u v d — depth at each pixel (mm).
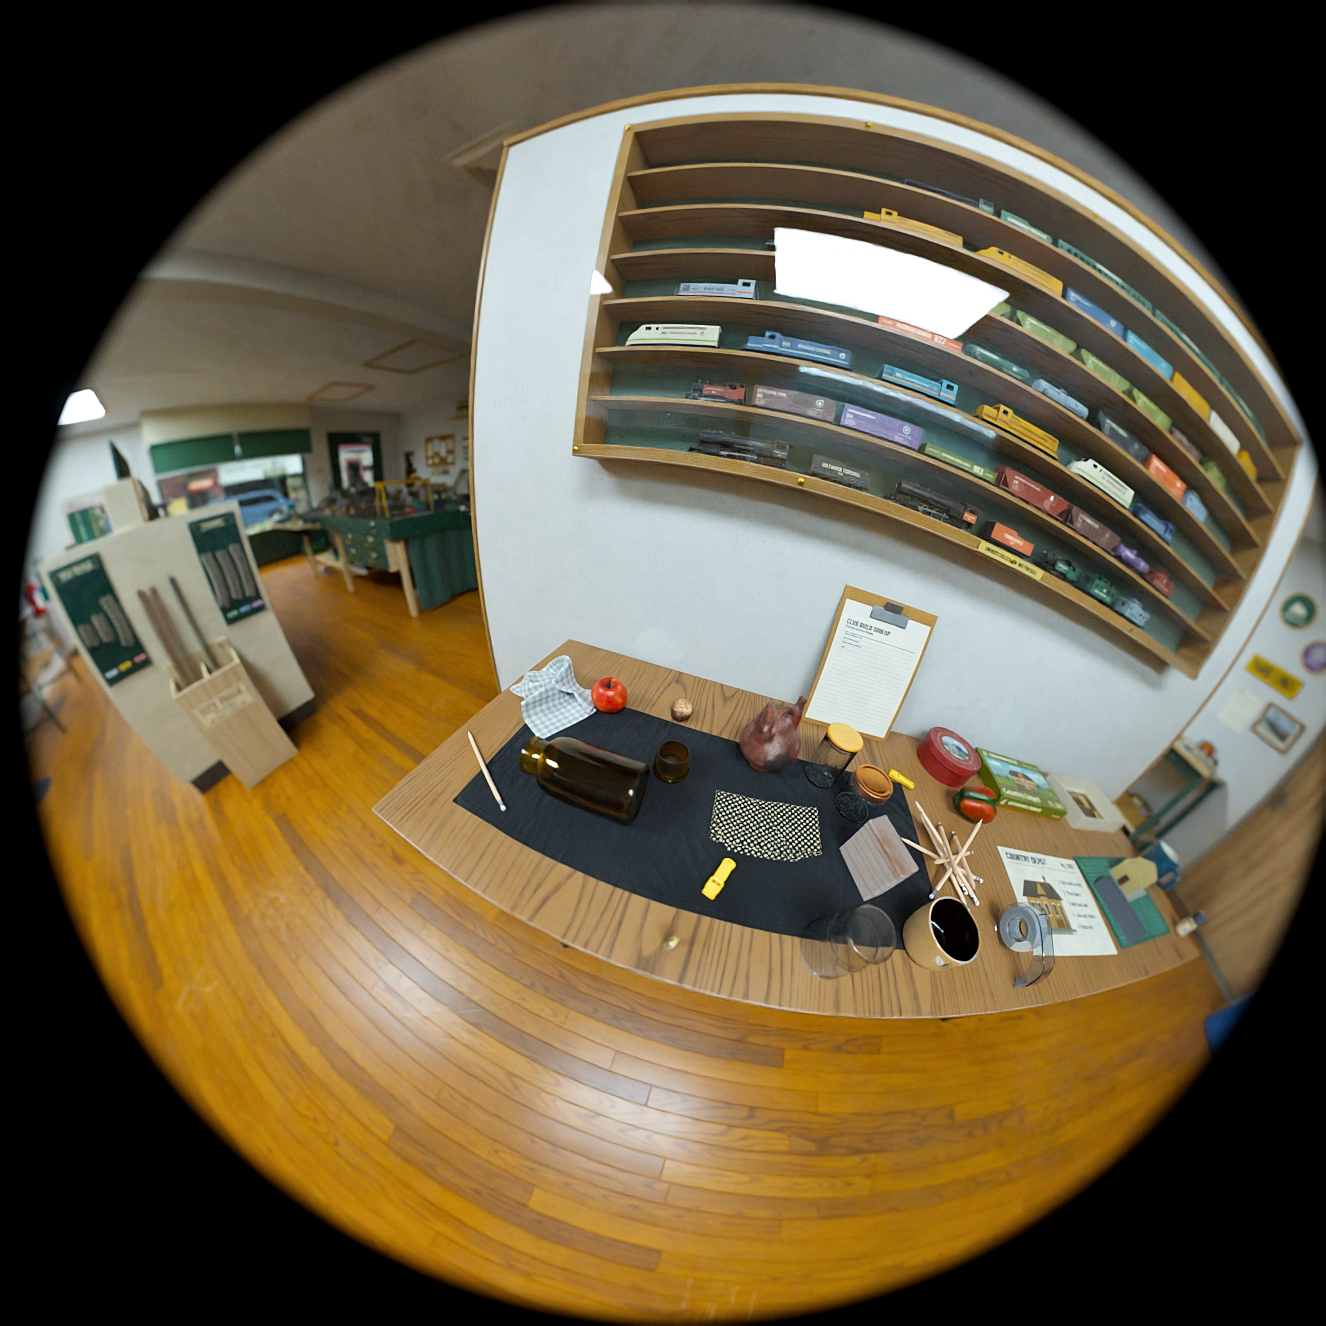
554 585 761
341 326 1081
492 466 637
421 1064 312
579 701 571
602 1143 274
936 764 541
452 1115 239
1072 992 146
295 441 2448
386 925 570
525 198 271
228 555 563
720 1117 352
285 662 916
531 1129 269
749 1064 472
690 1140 300
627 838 382
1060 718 520
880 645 581
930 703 630
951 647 555
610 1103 362
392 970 476
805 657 672
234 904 341
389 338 1513
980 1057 362
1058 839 386
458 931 644
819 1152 251
